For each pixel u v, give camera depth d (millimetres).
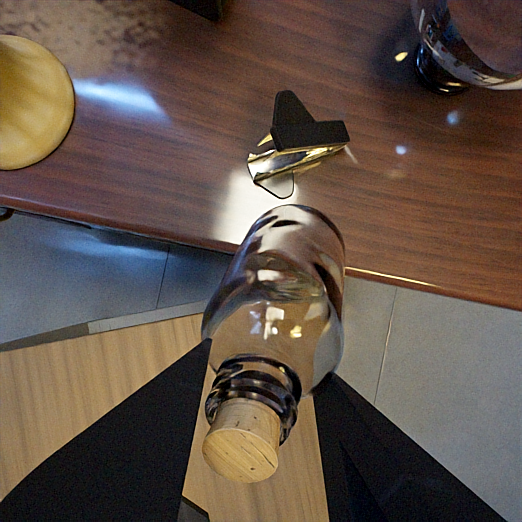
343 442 94
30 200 246
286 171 245
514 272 246
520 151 248
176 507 50
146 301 1041
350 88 249
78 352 400
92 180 247
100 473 50
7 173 246
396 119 249
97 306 1040
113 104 248
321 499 396
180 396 73
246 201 247
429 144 248
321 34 250
